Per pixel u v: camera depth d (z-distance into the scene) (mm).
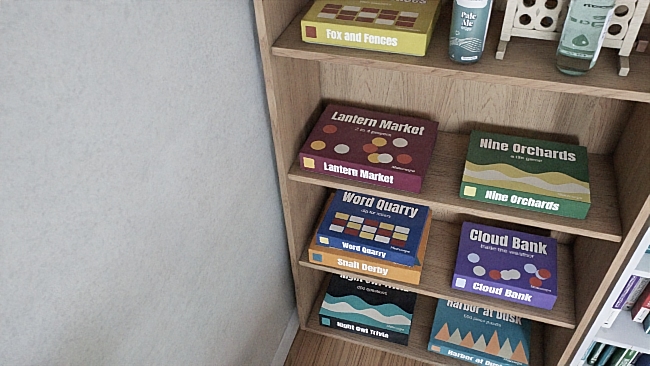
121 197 752
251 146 1168
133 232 796
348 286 1747
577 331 1299
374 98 1369
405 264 1382
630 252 1124
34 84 570
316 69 1335
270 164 1302
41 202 610
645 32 1012
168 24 785
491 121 1305
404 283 1423
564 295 1372
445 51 990
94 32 642
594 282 1216
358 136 1266
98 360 770
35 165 591
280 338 1668
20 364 624
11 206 570
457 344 1594
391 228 1426
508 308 1350
